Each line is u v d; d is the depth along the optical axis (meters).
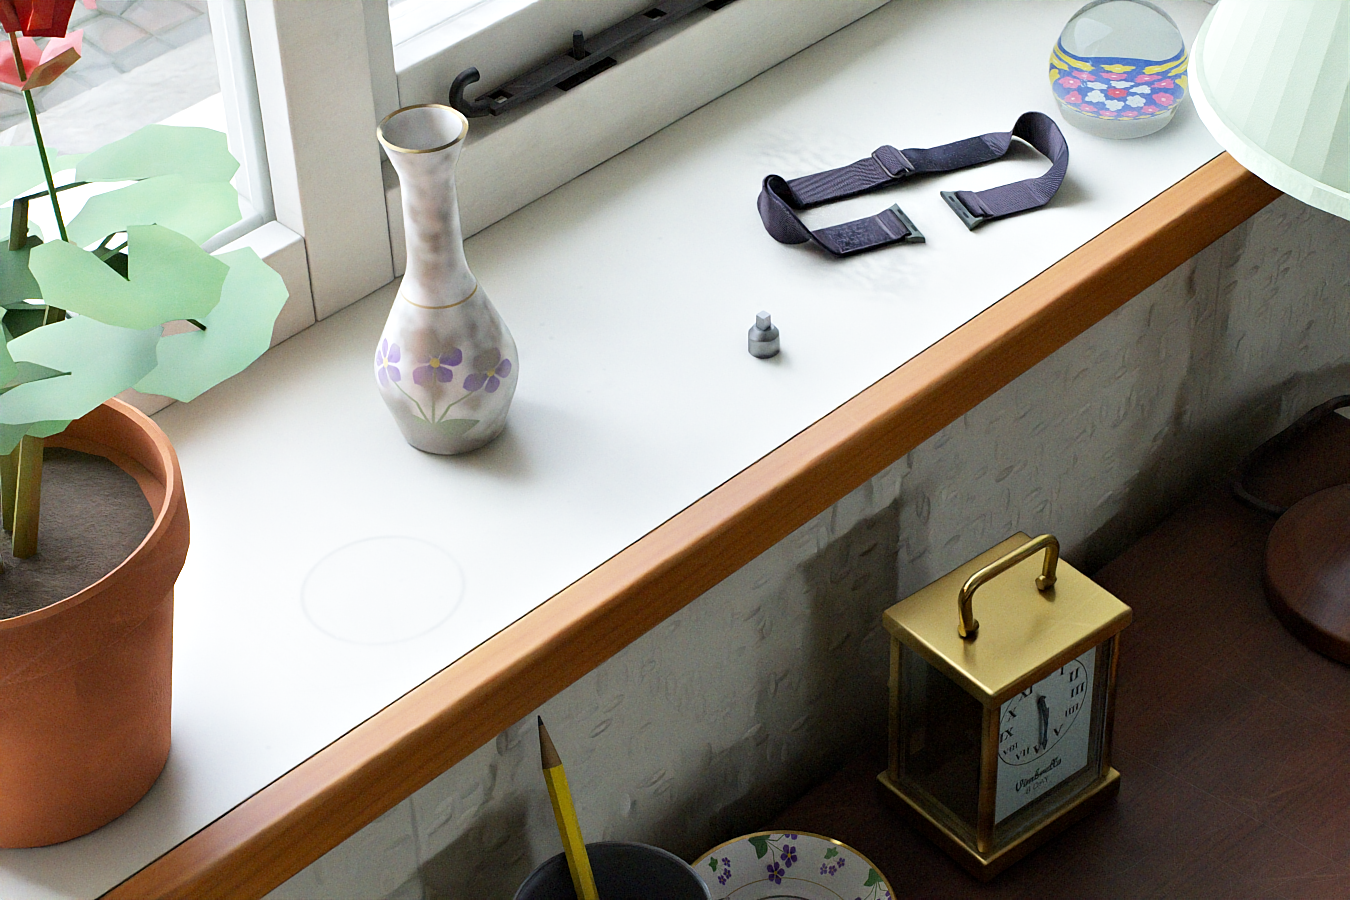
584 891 1.159
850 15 1.483
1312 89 1.164
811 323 1.286
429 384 1.188
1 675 0.968
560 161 1.369
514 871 1.220
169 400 1.252
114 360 0.880
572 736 1.207
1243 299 1.471
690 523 1.181
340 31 1.229
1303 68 1.167
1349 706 1.357
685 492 1.197
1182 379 1.461
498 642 1.129
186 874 1.038
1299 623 1.386
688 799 1.295
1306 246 1.496
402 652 1.126
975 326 1.280
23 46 0.894
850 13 1.483
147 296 0.876
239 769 1.079
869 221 1.341
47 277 0.875
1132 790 1.318
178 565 1.010
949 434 1.320
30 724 0.998
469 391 1.191
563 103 1.353
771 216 1.330
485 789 1.178
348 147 1.262
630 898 1.189
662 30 1.396
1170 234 1.341
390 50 1.289
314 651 1.128
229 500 1.203
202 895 1.041
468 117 1.323
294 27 1.209
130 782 1.053
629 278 1.318
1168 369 1.446
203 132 1.005
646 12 1.390
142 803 1.067
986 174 1.375
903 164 1.365
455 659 1.122
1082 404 1.398
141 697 1.030
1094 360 1.387
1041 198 1.353
